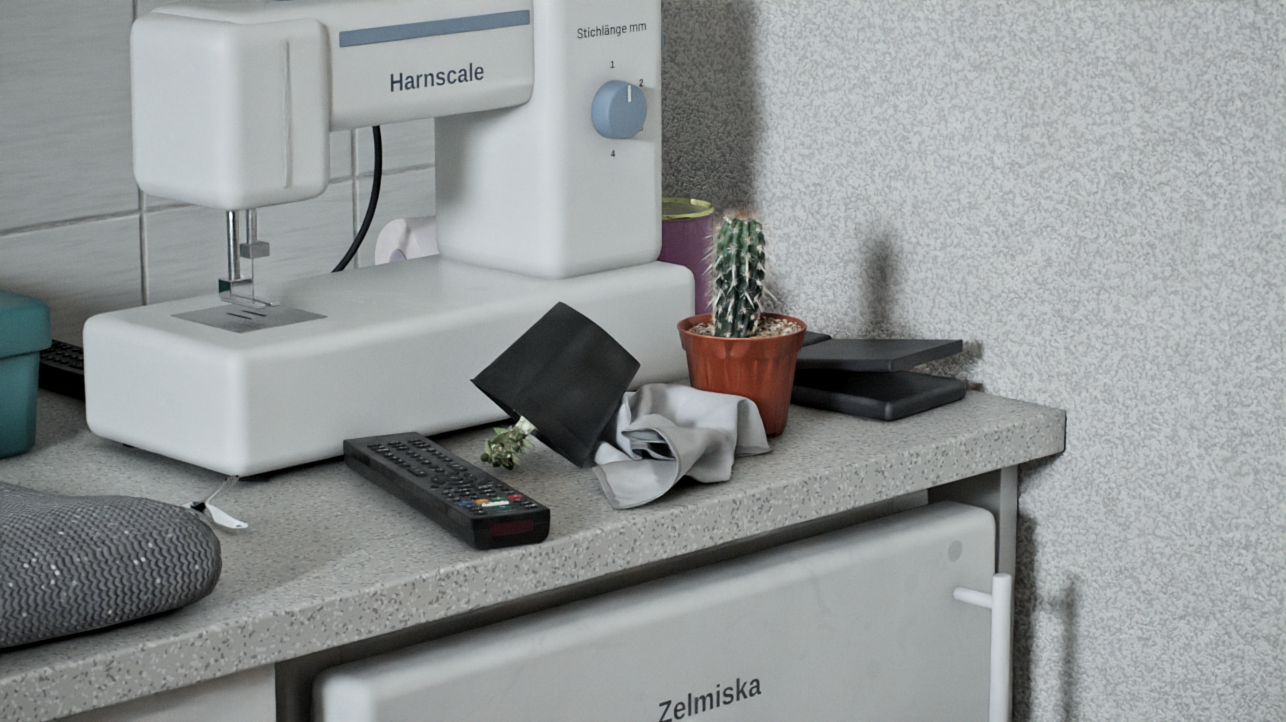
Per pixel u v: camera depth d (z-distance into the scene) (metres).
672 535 2.070
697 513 2.082
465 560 1.962
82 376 2.335
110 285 2.491
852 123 2.422
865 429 2.263
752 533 2.119
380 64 2.184
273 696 1.899
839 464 2.173
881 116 2.401
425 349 2.196
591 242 2.317
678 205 2.481
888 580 2.223
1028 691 2.384
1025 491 2.358
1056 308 2.312
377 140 2.478
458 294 2.263
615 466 2.117
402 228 2.554
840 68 2.422
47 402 2.343
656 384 2.212
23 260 2.434
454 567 1.951
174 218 2.522
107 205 2.478
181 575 1.833
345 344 2.150
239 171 2.115
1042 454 2.306
